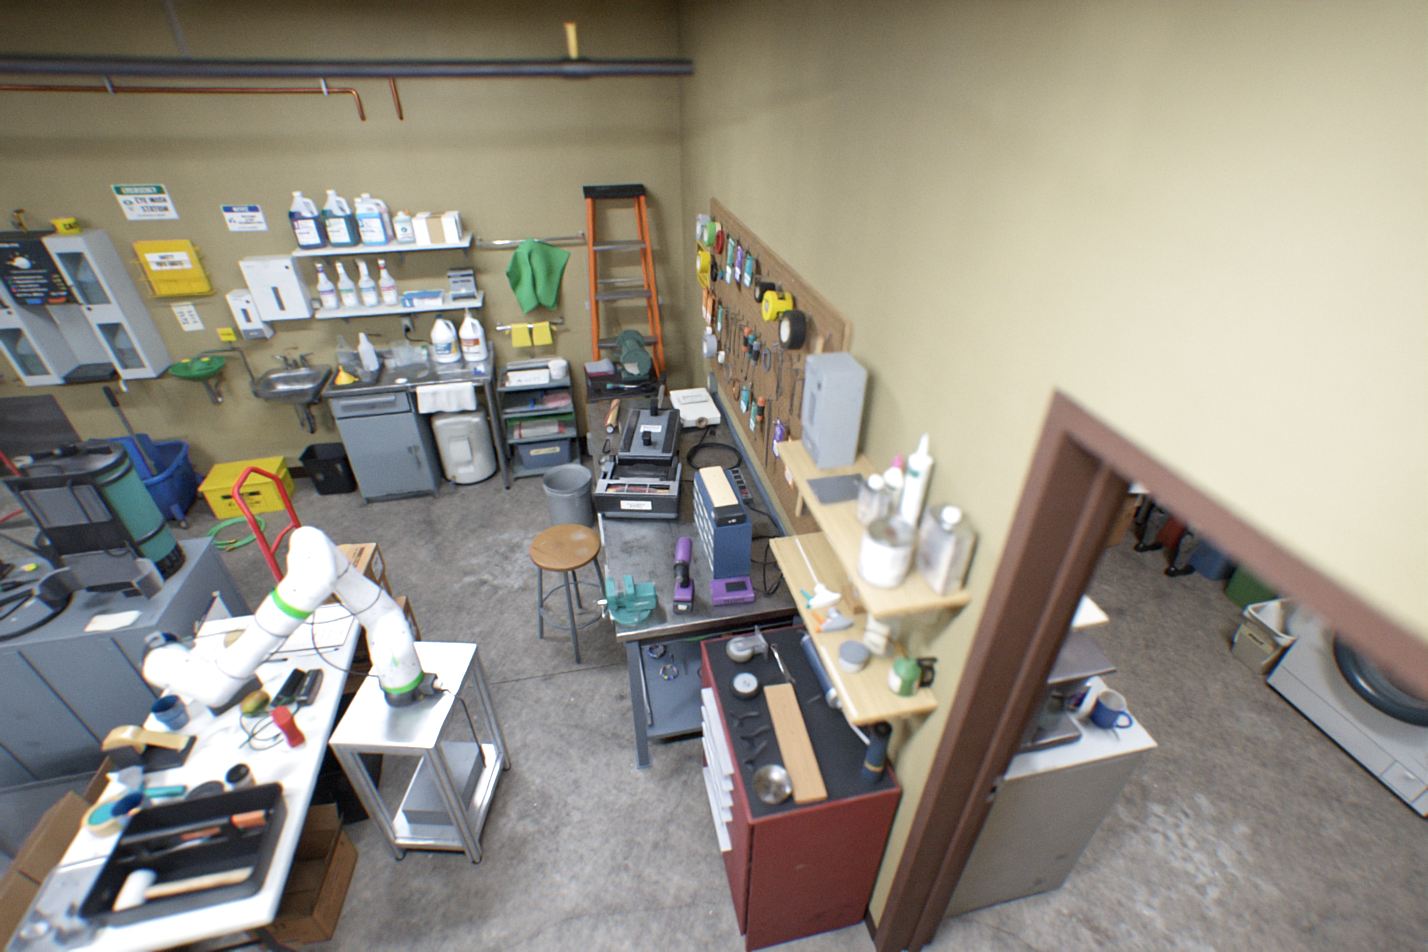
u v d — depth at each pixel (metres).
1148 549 4.105
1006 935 2.342
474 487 4.683
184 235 3.805
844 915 2.298
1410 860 2.577
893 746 1.949
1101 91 0.936
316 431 4.441
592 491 4.203
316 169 3.766
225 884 1.792
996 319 1.236
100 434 4.311
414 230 3.808
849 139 1.757
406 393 4.193
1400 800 2.776
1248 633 3.307
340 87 3.585
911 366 1.580
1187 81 0.810
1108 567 3.990
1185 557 3.849
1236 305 0.782
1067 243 1.035
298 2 3.362
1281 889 2.480
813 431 1.828
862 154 1.694
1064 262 1.046
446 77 1.386
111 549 2.403
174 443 4.372
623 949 2.303
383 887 2.469
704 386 4.288
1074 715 2.064
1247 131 0.748
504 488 4.674
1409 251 0.619
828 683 2.120
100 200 3.636
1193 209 0.821
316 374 4.295
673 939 2.330
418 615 3.644
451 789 2.260
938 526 1.385
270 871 1.823
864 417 1.885
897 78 1.478
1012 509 1.257
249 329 4.049
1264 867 2.544
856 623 1.868
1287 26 0.698
